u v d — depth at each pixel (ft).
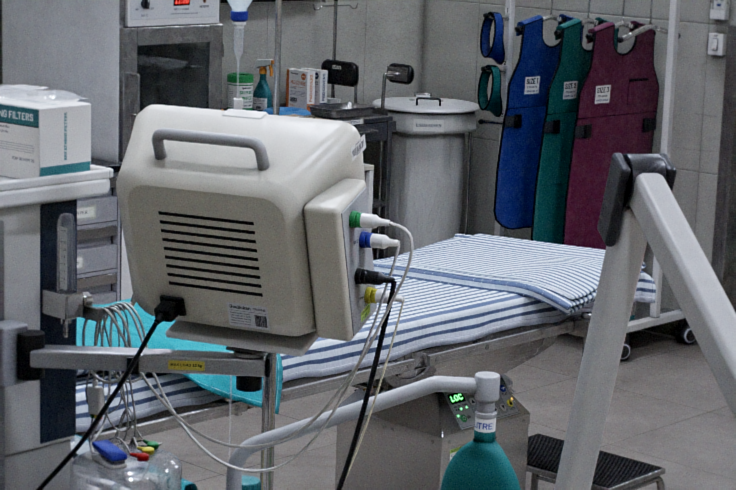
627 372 23.501
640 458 19.969
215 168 7.893
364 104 25.572
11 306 8.615
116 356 8.427
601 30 23.988
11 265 8.578
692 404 22.140
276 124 8.052
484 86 25.656
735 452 20.301
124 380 8.194
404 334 13.970
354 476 15.724
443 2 27.645
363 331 13.679
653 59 24.860
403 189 26.431
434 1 27.764
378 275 7.879
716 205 24.771
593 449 4.768
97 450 8.500
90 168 8.876
